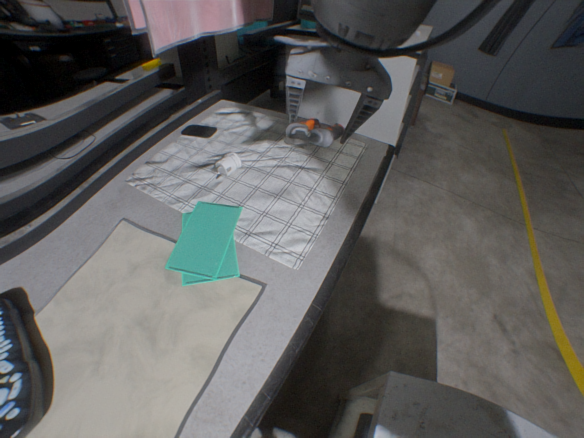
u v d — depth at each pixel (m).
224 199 0.500
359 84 0.258
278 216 0.473
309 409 0.861
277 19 1.195
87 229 0.449
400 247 1.365
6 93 1.565
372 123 1.179
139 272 0.391
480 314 1.079
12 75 1.599
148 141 0.607
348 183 0.532
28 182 0.551
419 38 1.088
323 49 0.226
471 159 1.941
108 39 2.384
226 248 0.422
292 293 0.378
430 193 1.644
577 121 2.365
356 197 0.506
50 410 0.258
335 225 0.461
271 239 0.440
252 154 0.590
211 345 0.322
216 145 0.619
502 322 1.042
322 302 0.370
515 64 2.291
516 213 1.532
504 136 2.279
